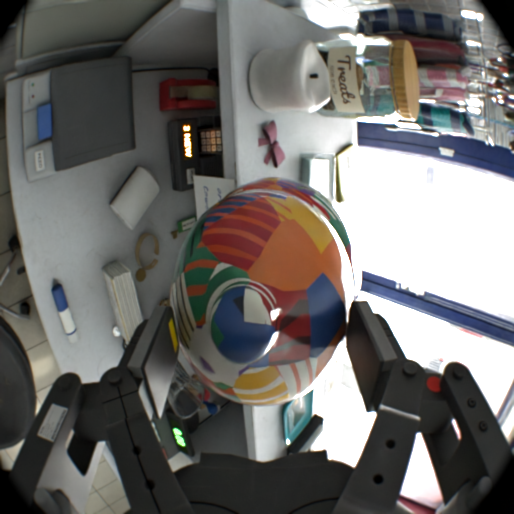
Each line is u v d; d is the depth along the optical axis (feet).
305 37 1.194
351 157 1.667
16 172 1.085
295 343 0.342
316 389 2.028
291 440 1.824
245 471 0.182
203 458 0.194
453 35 1.252
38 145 0.931
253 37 0.972
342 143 1.614
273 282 0.330
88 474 0.211
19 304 3.049
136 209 1.537
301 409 1.875
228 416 2.644
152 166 1.754
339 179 1.591
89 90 1.015
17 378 1.451
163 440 2.063
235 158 1.051
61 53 0.976
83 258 1.514
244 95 1.009
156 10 0.937
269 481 0.173
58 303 1.357
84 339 1.584
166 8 0.855
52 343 1.406
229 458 0.195
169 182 1.874
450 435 0.226
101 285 1.635
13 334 1.515
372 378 0.290
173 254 2.012
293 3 2.061
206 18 0.961
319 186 1.400
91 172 1.453
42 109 0.870
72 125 1.001
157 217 1.860
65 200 1.362
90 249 1.541
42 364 3.412
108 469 4.532
